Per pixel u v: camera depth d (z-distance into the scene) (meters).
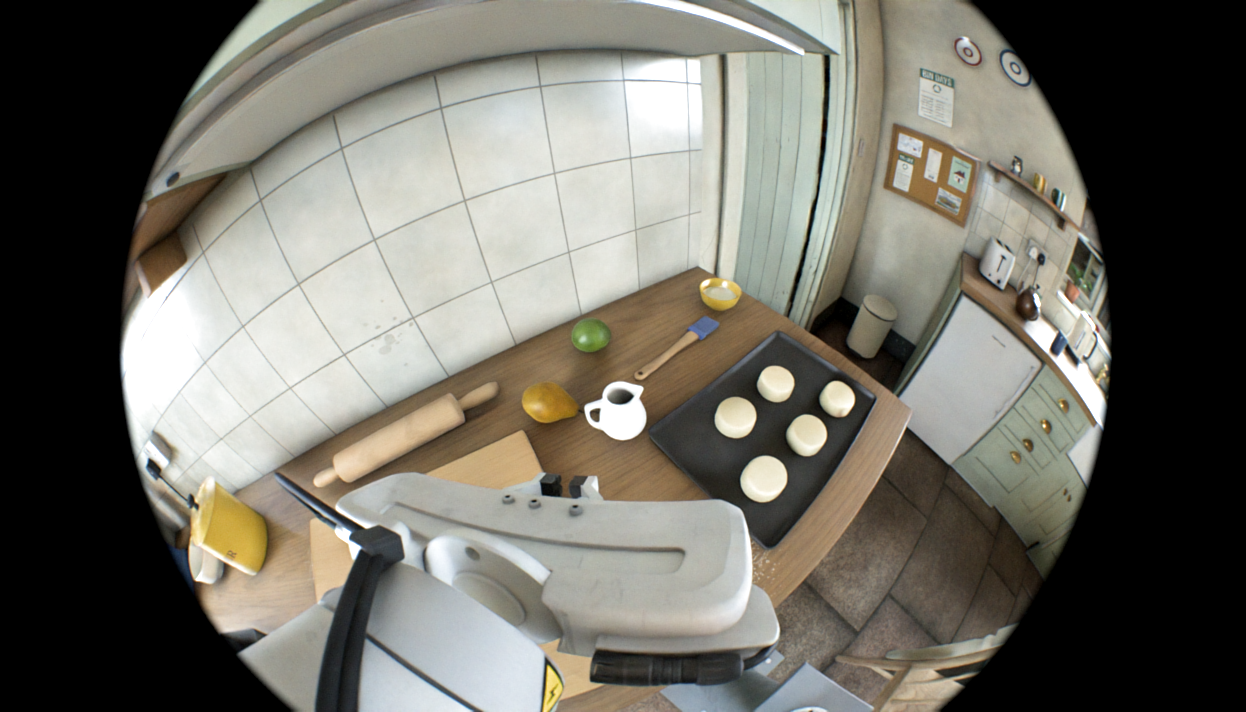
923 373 0.992
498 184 0.414
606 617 0.066
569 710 0.153
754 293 1.871
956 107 0.512
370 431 0.456
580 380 0.521
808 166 1.110
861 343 1.541
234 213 0.165
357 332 0.396
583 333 0.530
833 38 0.197
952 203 0.832
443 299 0.466
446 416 0.427
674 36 0.288
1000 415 0.583
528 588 0.079
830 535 0.275
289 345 0.319
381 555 0.052
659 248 0.670
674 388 0.489
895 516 0.862
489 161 0.385
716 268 0.841
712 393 0.469
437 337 0.495
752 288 1.873
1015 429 0.493
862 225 1.449
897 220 1.215
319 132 0.209
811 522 0.296
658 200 0.593
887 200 1.216
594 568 0.090
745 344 0.547
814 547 0.270
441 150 0.336
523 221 0.473
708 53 0.385
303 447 0.401
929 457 1.001
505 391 0.515
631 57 0.378
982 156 0.528
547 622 0.078
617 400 0.445
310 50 0.058
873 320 1.410
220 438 0.237
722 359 0.525
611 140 0.465
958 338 0.773
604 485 0.378
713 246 0.778
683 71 0.435
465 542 0.082
